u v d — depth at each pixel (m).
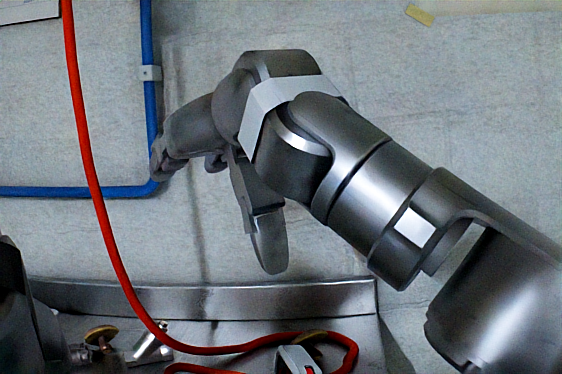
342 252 0.714
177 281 0.715
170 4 0.738
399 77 0.727
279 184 0.253
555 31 0.726
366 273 0.712
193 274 0.716
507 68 0.724
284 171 0.248
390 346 0.705
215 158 0.437
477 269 0.197
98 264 0.719
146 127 0.695
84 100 0.733
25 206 0.725
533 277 0.179
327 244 0.715
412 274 0.209
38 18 0.731
